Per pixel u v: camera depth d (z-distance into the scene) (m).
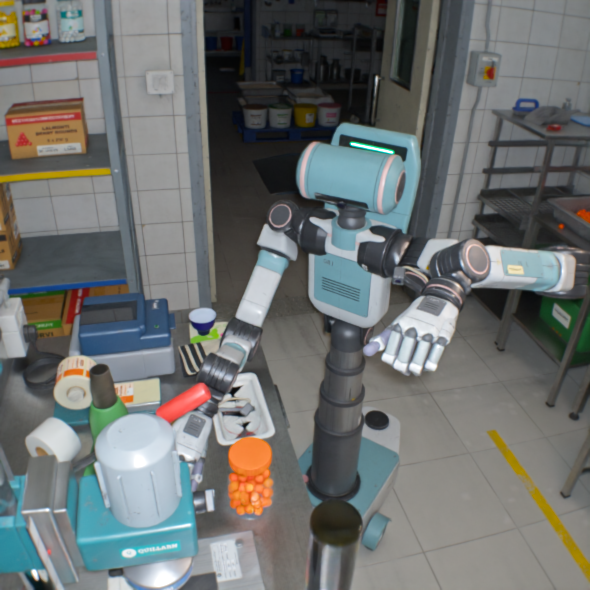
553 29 2.681
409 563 1.905
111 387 1.093
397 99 3.244
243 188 4.975
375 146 1.322
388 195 1.190
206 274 2.946
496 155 2.999
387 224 1.363
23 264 2.374
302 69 8.495
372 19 8.533
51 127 2.094
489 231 3.009
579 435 2.458
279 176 5.220
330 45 8.600
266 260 1.441
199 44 2.545
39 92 2.287
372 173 1.184
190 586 0.919
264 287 1.429
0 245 2.265
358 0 8.121
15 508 0.646
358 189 1.202
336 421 1.697
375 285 1.379
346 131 1.350
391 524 2.044
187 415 1.070
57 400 1.224
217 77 9.519
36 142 2.106
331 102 6.490
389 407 2.587
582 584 1.807
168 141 2.538
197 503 0.713
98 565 0.666
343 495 1.866
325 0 8.219
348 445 1.742
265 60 8.428
